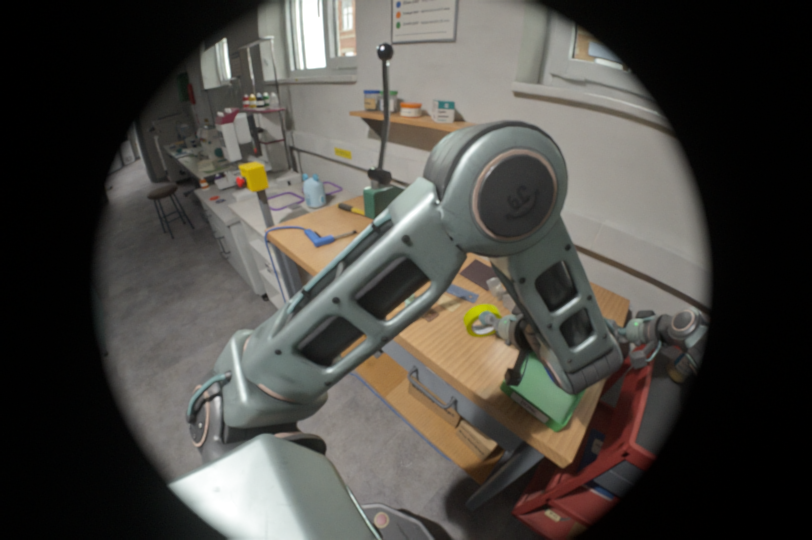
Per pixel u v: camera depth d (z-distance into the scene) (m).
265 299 1.965
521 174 0.166
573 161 0.784
